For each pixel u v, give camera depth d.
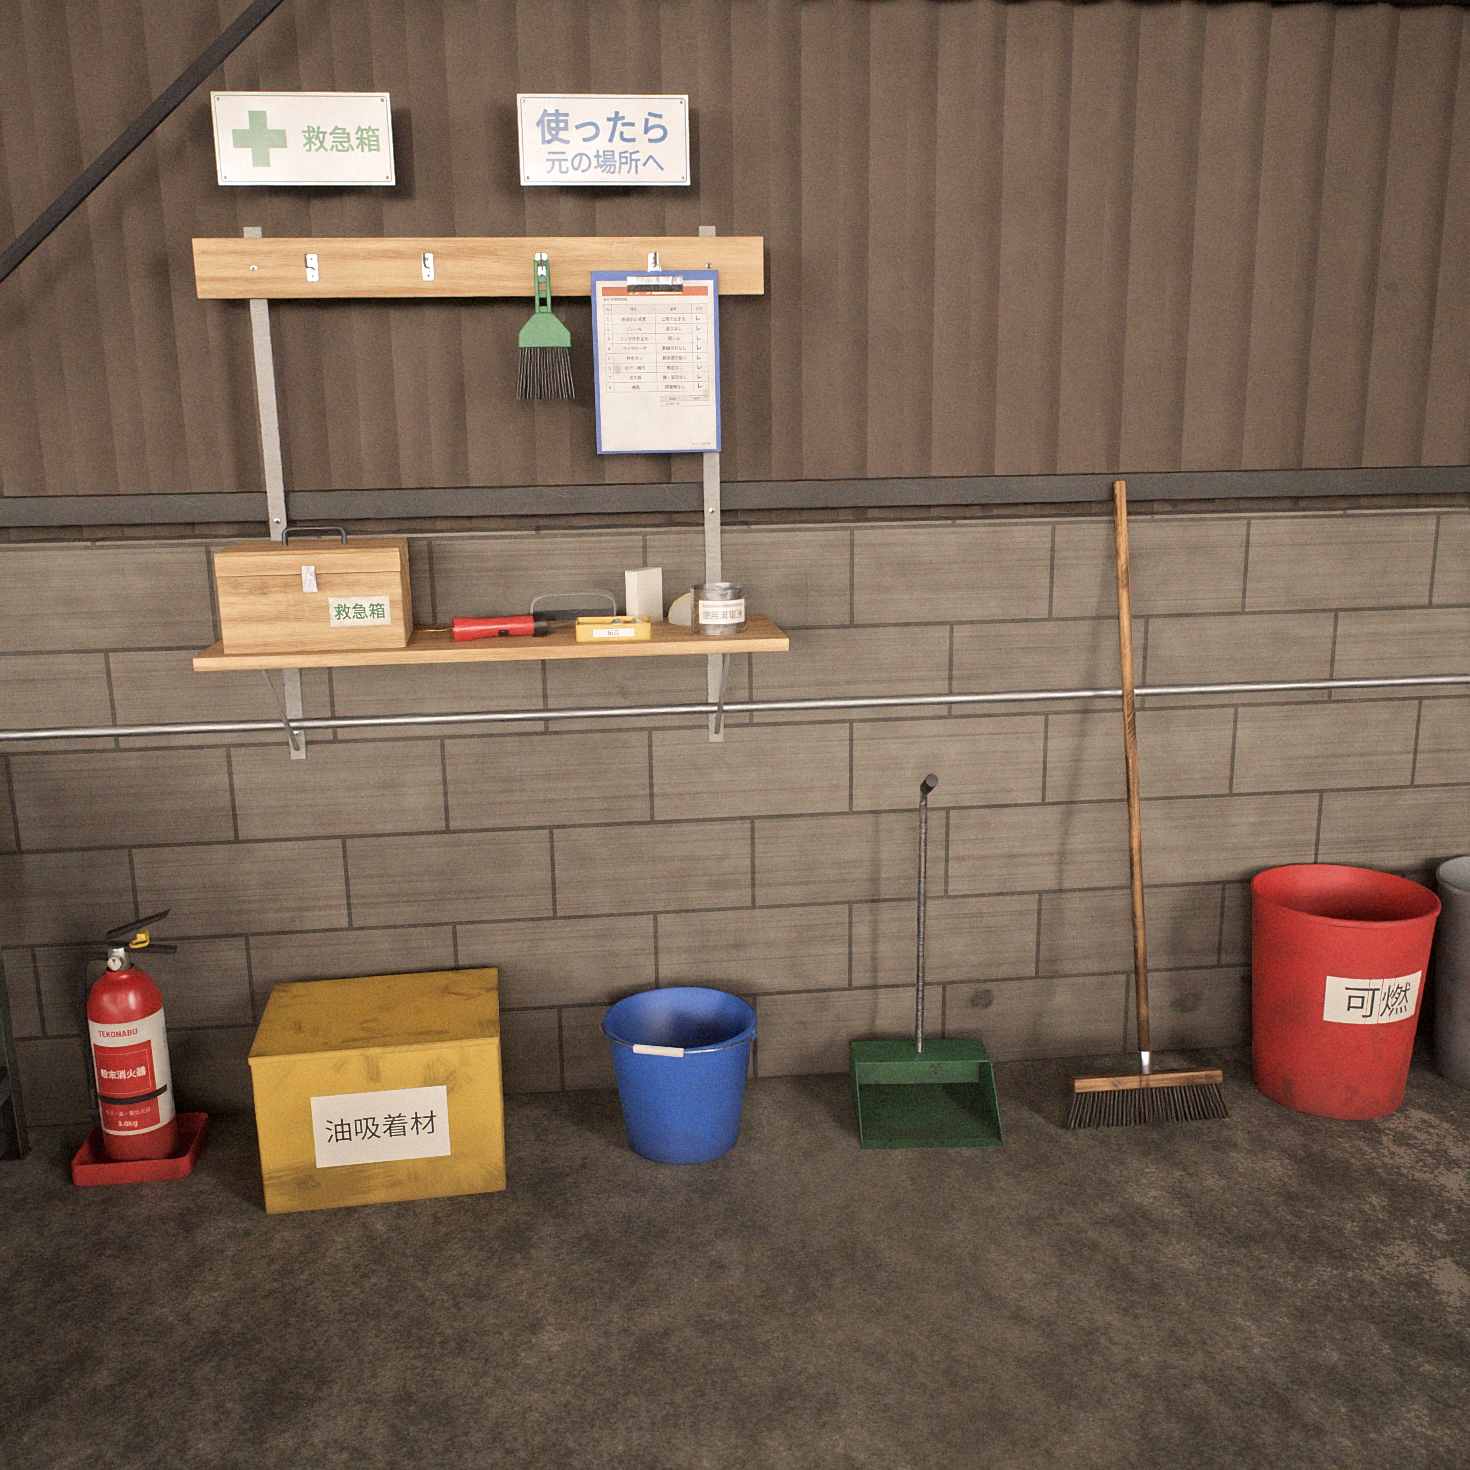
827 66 2.748
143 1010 2.698
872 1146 2.818
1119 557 2.891
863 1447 2.014
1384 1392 2.108
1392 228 2.962
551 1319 2.305
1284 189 2.903
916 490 2.868
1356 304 2.960
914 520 2.887
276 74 2.637
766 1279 2.401
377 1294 2.377
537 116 2.613
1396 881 3.022
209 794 2.831
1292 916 2.834
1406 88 2.898
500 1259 2.469
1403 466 3.042
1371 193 2.912
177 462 2.785
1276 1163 2.737
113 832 2.827
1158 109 2.842
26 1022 2.894
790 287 2.836
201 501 2.717
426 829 2.898
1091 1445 2.011
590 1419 2.077
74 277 2.680
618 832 2.945
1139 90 2.843
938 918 3.071
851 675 2.925
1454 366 3.028
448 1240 2.527
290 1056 2.551
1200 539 2.944
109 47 2.590
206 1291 2.392
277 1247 2.514
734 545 2.837
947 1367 2.177
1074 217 2.884
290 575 2.485
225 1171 2.766
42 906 2.844
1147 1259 2.440
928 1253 2.467
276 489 2.707
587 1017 3.031
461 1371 2.185
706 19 2.694
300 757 2.829
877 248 2.854
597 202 2.775
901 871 3.036
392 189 2.727
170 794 2.822
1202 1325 2.266
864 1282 2.389
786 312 2.840
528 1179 2.721
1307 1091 2.907
